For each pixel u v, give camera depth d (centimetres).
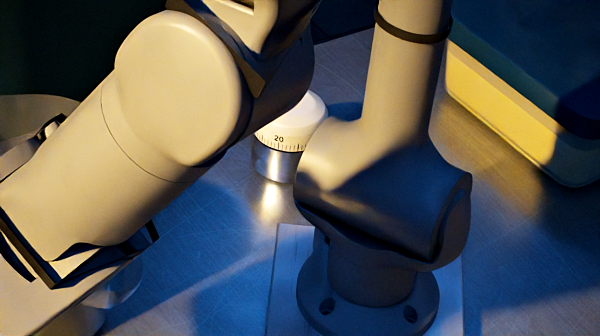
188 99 51.8
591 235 99.9
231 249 95.6
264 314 90.7
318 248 90.7
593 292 95.0
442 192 79.0
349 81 113.4
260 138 99.9
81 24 118.3
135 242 64.0
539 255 97.7
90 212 58.4
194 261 94.3
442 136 108.3
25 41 115.9
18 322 60.7
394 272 84.6
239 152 104.5
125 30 121.8
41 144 63.6
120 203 57.7
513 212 101.4
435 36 73.6
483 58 104.7
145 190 56.9
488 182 104.0
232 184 101.3
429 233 79.2
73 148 57.3
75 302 61.9
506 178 104.6
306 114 98.8
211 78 51.0
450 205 79.8
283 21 51.3
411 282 87.1
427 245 79.7
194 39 50.8
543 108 100.6
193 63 51.1
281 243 94.0
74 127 57.5
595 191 104.2
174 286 92.1
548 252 98.0
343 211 82.1
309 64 55.7
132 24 121.9
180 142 53.2
